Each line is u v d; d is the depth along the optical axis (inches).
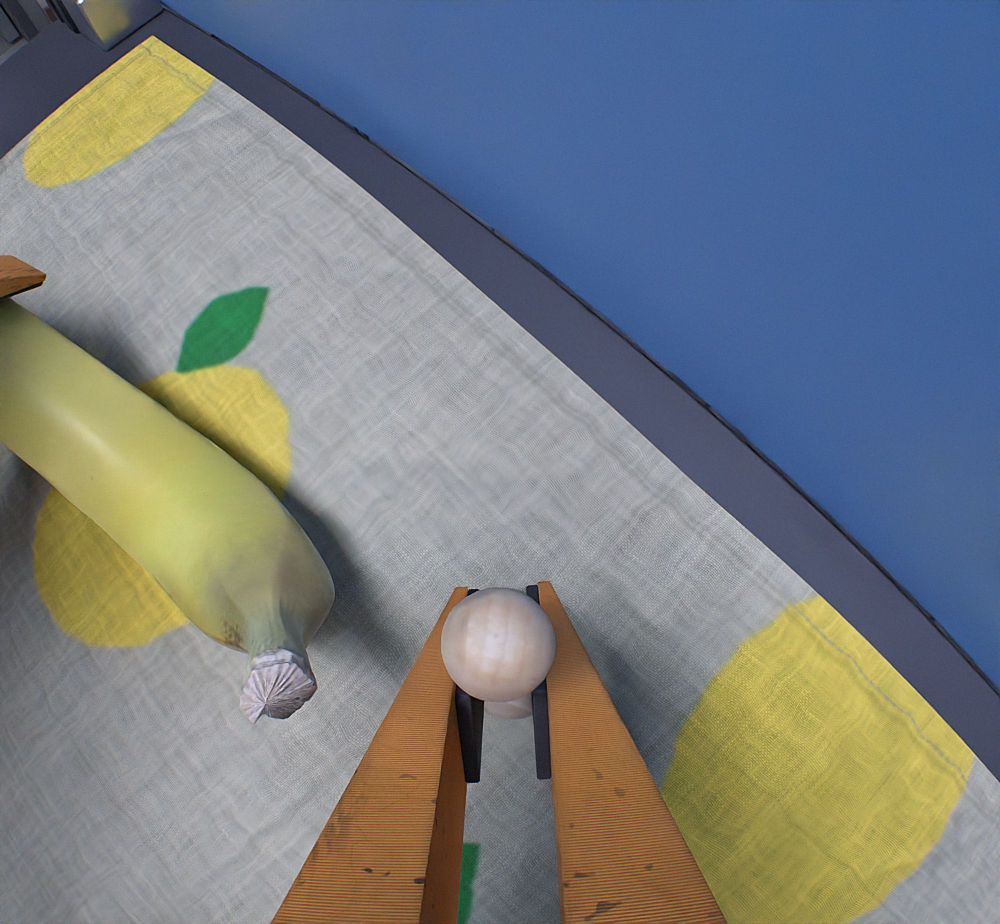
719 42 3.82
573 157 6.09
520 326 8.04
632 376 7.80
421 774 2.76
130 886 6.35
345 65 7.93
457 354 7.99
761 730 6.51
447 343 8.04
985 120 2.73
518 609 2.80
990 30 2.32
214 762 6.77
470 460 7.59
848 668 6.61
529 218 7.61
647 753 6.54
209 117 9.60
